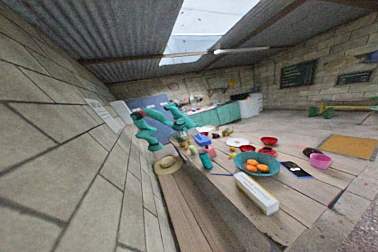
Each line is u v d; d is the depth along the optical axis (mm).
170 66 2081
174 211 745
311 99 2794
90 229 259
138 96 2440
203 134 1298
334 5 1328
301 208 438
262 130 2362
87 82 1041
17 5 604
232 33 1418
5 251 146
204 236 583
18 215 175
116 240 301
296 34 1960
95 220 283
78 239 226
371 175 1003
